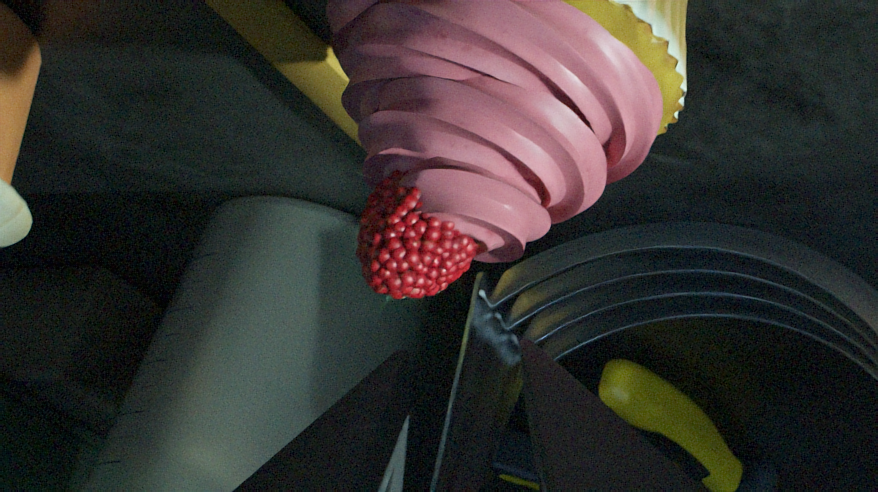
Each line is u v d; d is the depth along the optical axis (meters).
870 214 0.391
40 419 0.519
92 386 0.511
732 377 0.492
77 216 0.490
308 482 0.206
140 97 0.417
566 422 0.217
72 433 0.530
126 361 0.522
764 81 0.352
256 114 0.412
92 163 0.456
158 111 0.422
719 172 0.389
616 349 0.492
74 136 0.444
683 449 0.499
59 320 0.511
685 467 0.512
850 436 0.512
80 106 0.428
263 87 0.399
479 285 0.414
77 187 0.472
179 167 0.447
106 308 0.515
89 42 0.398
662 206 0.409
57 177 0.469
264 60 0.388
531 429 0.238
